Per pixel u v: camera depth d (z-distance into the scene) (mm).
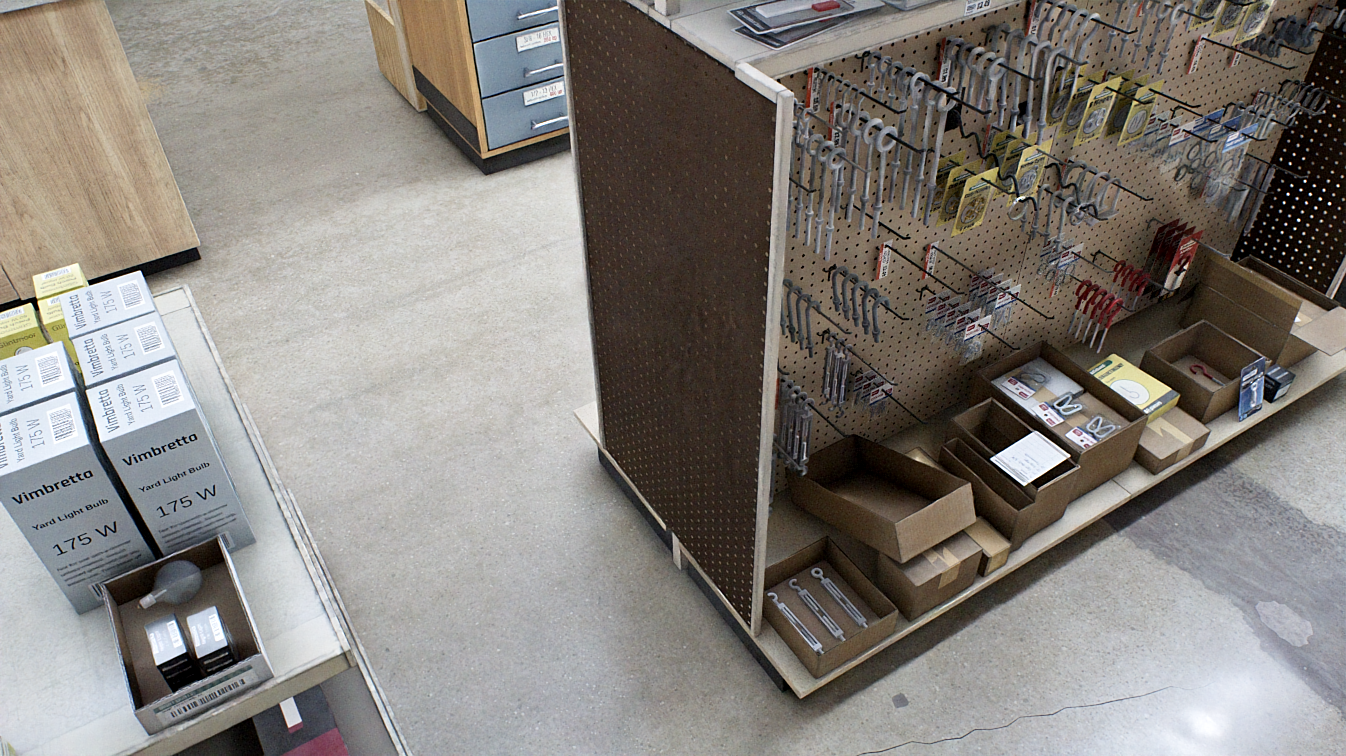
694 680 2044
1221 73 2246
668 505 2133
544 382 2716
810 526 2177
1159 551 2257
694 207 1540
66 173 2755
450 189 3449
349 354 2819
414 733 1972
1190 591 2177
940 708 1987
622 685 2039
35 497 1053
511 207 3358
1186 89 2207
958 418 2197
